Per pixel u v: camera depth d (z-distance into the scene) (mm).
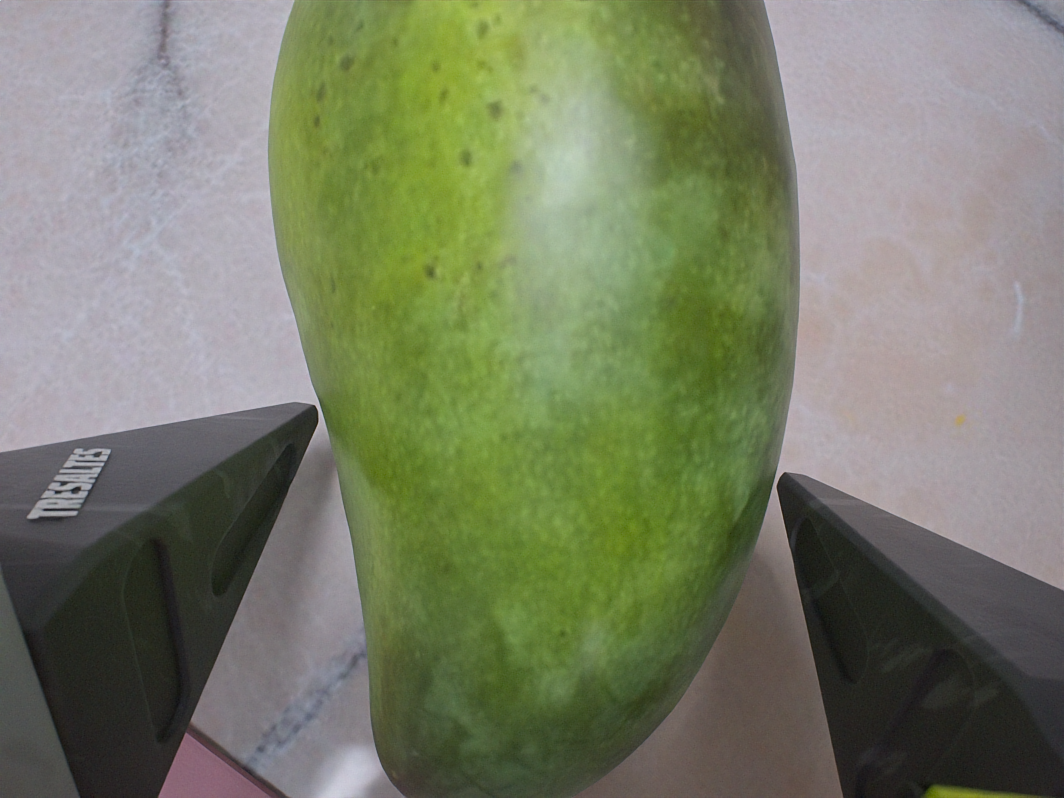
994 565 75
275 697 117
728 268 77
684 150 75
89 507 57
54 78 131
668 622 82
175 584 64
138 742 60
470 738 83
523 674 80
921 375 135
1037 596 68
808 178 140
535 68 73
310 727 116
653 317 75
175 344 125
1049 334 138
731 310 78
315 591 120
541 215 74
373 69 77
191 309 126
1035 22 150
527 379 76
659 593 81
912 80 145
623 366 76
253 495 83
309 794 115
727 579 87
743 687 123
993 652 55
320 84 82
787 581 126
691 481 79
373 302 81
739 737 121
